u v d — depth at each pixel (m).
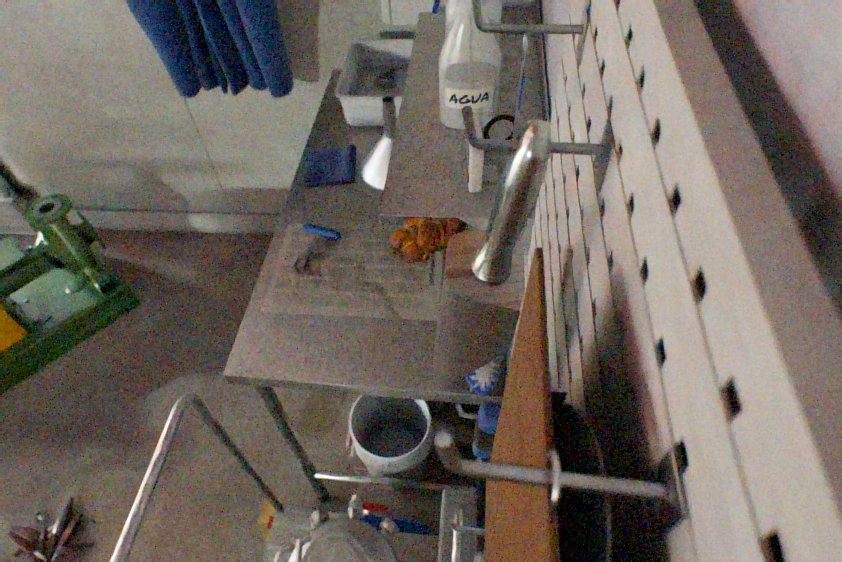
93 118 2.367
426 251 1.303
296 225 1.464
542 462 0.198
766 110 0.191
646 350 0.208
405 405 1.889
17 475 2.090
